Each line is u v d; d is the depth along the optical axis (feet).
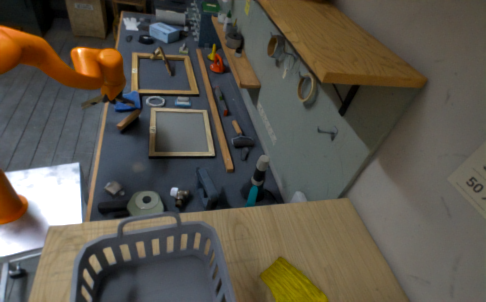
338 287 1.925
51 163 7.082
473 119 1.545
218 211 2.176
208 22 6.467
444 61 1.689
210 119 4.870
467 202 1.587
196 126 4.594
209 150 4.222
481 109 1.505
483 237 1.514
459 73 1.608
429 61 1.781
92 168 7.212
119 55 3.067
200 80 5.733
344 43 1.952
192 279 1.764
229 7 6.147
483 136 1.500
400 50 1.988
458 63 1.612
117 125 4.043
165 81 5.451
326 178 2.806
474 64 1.531
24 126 7.776
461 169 1.609
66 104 8.759
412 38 1.893
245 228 2.115
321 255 2.077
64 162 7.175
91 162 7.353
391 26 2.057
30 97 8.663
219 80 5.882
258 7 4.465
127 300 1.610
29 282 5.126
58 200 3.458
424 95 1.821
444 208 1.716
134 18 7.240
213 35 6.712
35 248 3.011
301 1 2.553
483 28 1.485
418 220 1.891
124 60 5.709
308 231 2.207
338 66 1.638
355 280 1.987
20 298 4.925
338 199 2.518
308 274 1.950
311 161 3.069
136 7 13.073
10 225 3.129
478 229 1.537
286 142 3.646
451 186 1.671
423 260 1.864
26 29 10.750
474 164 1.542
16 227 3.126
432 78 1.765
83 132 8.051
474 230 1.557
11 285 5.039
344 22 2.334
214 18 6.166
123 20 7.076
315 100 2.952
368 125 2.229
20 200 3.261
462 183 1.606
